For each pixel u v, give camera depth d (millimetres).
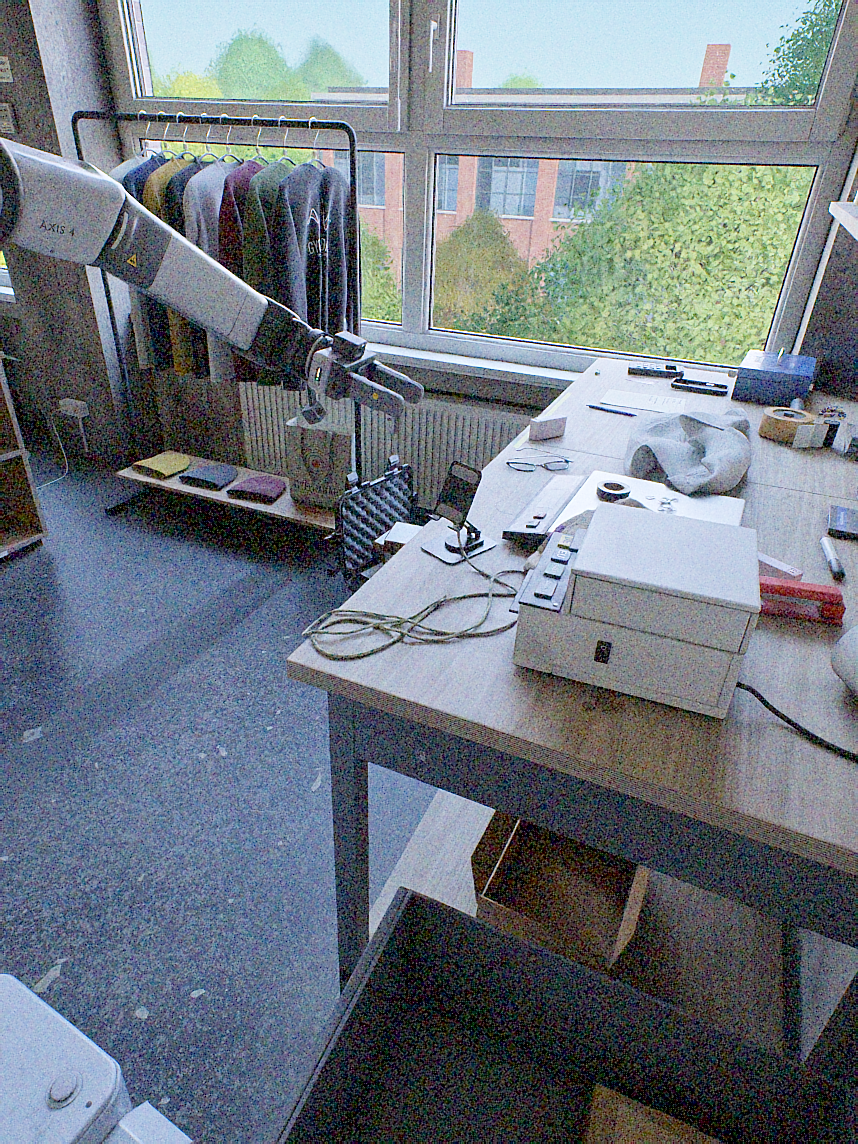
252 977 1417
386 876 1622
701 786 713
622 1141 826
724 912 1338
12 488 2797
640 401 1891
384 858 1663
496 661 878
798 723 802
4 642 2329
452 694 820
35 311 3349
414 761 896
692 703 797
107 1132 1069
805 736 784
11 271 3296
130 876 1601
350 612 960
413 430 2968
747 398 1926
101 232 658
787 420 1615
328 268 2509
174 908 1538
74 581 2669
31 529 2864
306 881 1604
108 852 1653
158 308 2622
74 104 2894
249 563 2837
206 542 2976
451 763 869
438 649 895
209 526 3105
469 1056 982
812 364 1949
